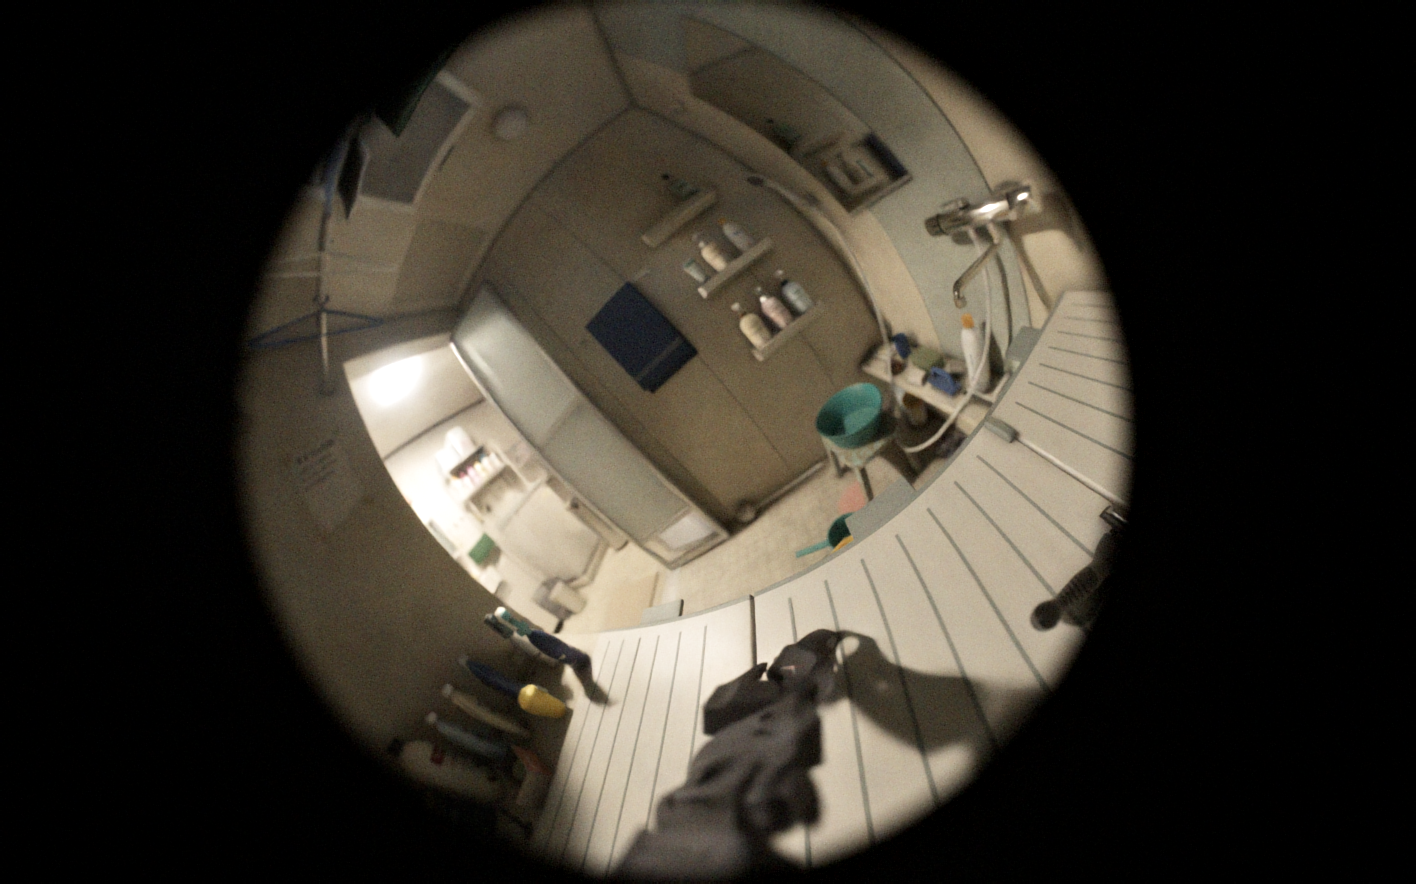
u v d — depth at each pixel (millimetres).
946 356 489
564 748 135
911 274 426
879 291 666
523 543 1909
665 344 947
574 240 843
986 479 113
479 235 693
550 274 917
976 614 54
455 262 697
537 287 945
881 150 153
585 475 1153
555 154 551
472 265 833
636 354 973
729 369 1029
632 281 860
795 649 143
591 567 2013
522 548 1955
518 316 933
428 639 242
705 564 1213
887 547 187
